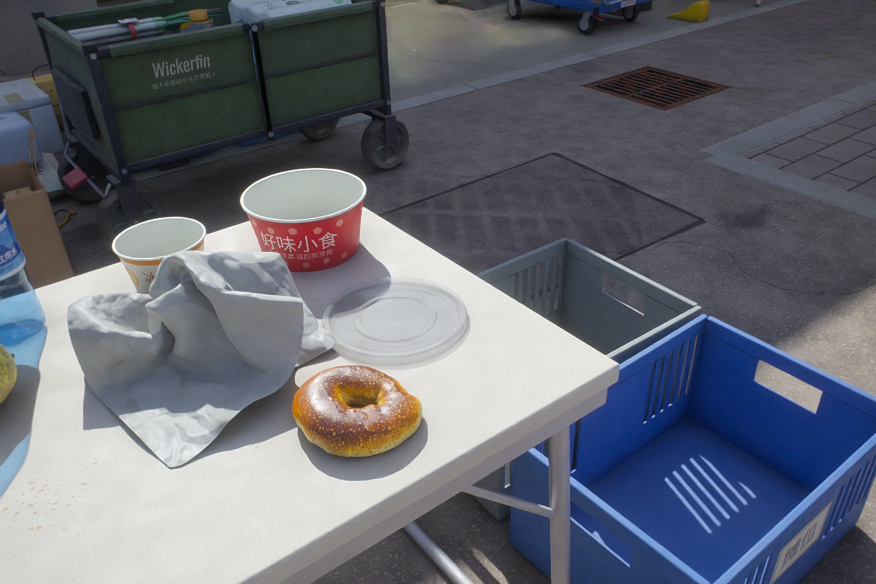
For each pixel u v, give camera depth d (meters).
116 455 0.603
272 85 2.103
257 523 0.540
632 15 4.154
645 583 0.946
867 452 1.020
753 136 2.659
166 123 1.961
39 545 0.529
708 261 1.935
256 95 2.082
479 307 0.771
